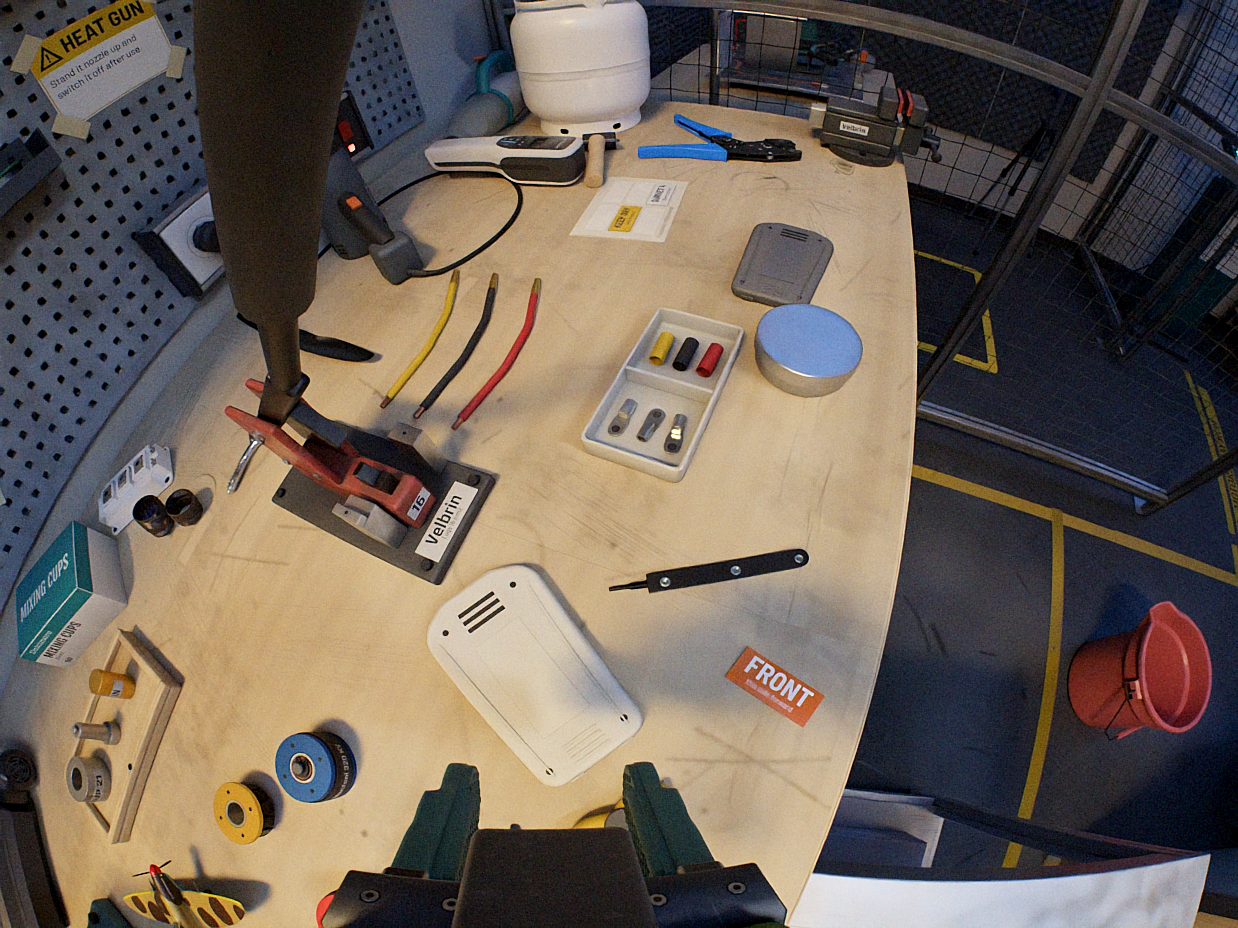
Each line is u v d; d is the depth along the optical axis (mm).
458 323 429
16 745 212
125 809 196
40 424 280
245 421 233
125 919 148
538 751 239
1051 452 1135
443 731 257
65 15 124
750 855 211
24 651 215
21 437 271
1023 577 1098
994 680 974
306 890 196
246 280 86
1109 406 1358
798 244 441
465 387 388
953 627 1060
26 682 251
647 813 124
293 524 334
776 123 641
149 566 319
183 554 324
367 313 452
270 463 365
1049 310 1622
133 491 337
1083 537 1129
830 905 258
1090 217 1607
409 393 390
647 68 560
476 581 292
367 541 310
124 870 176
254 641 286
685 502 325
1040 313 1612
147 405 424
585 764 234
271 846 210
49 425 303
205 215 364
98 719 233
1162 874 188
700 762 242
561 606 285
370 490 287
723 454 341
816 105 545
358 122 496
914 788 873
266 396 191
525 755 238
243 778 234
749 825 220
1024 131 1470
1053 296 1670
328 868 206
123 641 264
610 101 565
